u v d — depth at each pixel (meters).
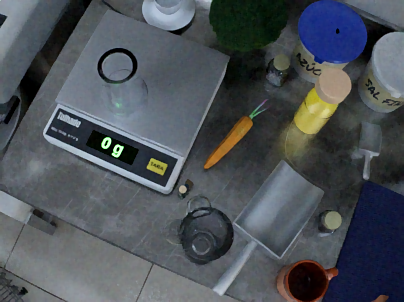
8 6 0.983
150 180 0.902
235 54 1.049
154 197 0.956
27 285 1.731
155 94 0.931
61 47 1.267
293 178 0.977
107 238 0.930
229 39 0.927
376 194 0.974
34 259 1.759
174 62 0.952
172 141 0.908
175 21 1.056
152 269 1.773
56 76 1.017
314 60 0.905
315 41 0.909
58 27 1.198
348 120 1.020
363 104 1.032
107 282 1.752
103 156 0.910
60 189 0.952
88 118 0.929
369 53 1.068
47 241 1.781
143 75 0.941
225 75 1.034
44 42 1.159
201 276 0.919
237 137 0.970
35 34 1.066
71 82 0.931
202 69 0.950
